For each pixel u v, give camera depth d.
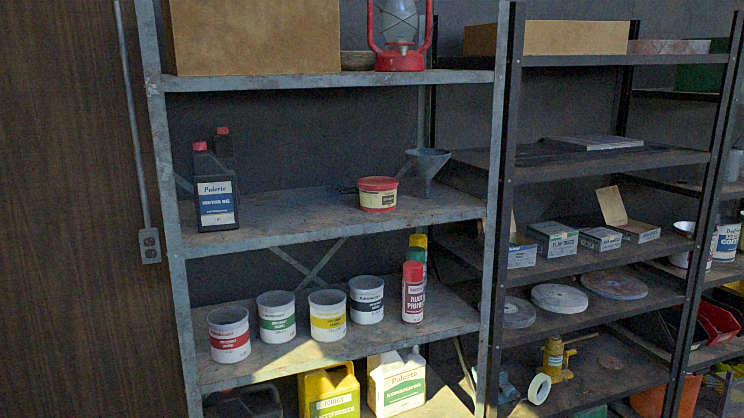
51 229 1.492
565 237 1.757
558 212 2.207
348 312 1.665
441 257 2.037
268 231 1.298
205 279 1.700
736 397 2.360
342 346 1.468
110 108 1.466
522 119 2.008
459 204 1.520
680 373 2.067
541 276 1.642
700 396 2.441
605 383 2.010
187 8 1.116
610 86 2.131
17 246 1.470
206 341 1.502
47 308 1.544
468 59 1.589
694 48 1.705
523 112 2.002
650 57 1.571
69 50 1.393
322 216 1.418
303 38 1.239
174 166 1.570
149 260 1.570
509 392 1.896
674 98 1.958
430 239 1.967
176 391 1.769
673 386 2.073
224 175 1.266
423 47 1.445
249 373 1.346
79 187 1.490
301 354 1.430
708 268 2.058
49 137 1.429
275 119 1.648
